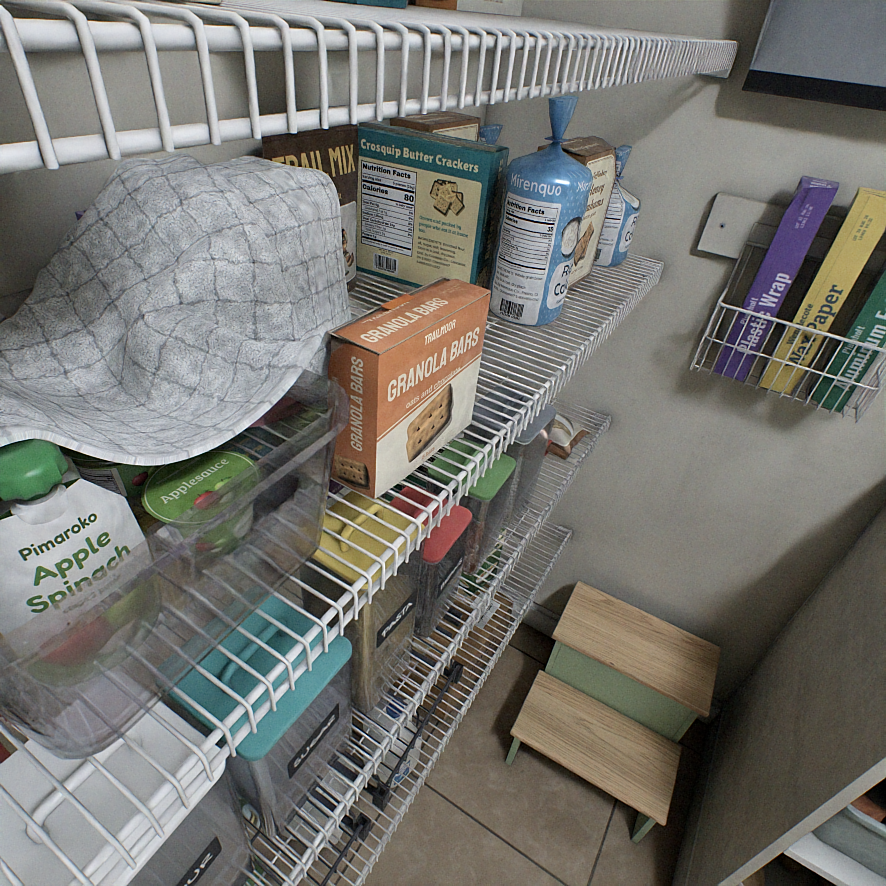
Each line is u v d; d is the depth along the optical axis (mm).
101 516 291
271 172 487
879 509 1033
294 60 653
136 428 359
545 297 717
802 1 740
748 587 1264
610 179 815
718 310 990
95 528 289
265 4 247
